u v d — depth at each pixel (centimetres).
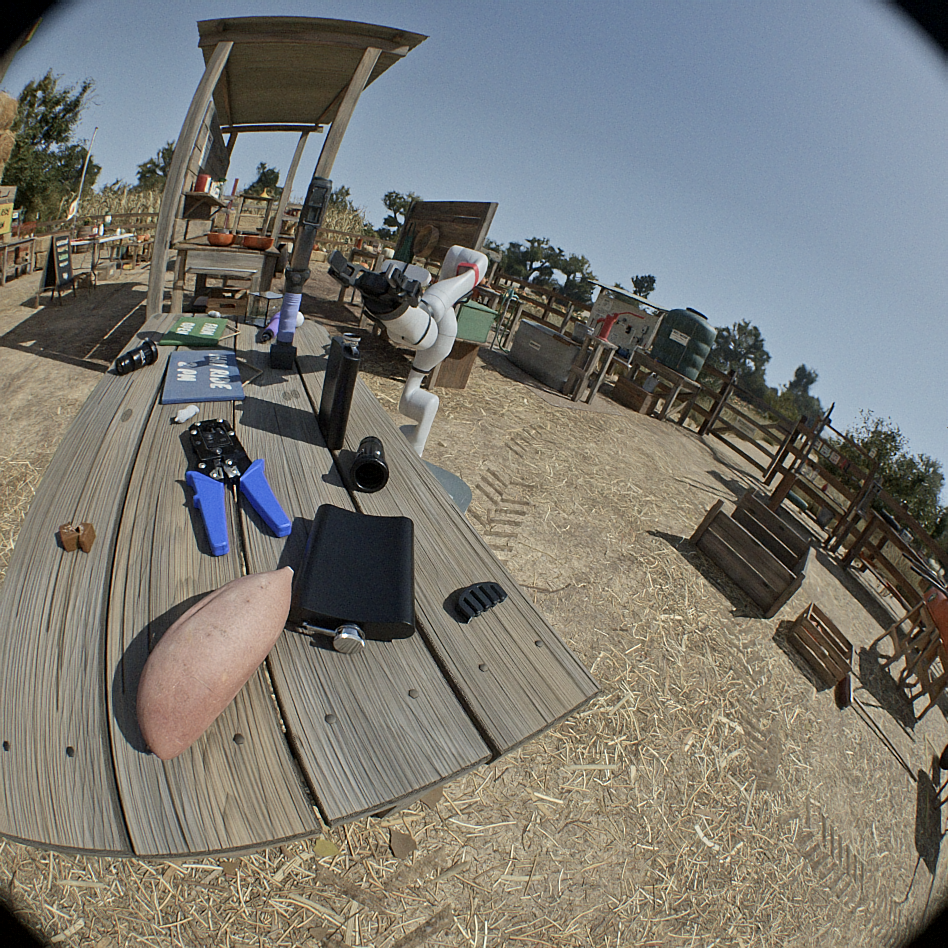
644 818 74.1
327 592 25.8
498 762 84.3
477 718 23.8
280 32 81.2
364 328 415.3
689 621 160.6
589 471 272.0
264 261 181.0
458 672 26.6
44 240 309.6
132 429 33.9
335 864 48.9
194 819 10.7
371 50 113.5
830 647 143.6
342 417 43.9
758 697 125.1
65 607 15.5
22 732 6.8
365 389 65.5
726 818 72.9
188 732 12.9
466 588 33.0
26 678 9.6
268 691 20.0
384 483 41.1
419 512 41.6
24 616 12.3
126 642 17.0
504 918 45.4
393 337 73.9
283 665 21.9
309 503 36.5
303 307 431.3
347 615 24.9
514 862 59.7
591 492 243.2
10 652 9.7
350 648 24.2
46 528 18.6
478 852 60.7
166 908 19.8
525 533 180.2
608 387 622.4
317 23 85.8
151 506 27.2
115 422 33.4
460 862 57.5
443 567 35.8
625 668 125.9
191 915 22.0
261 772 15.2
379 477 42.9
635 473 304.8
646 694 117.0
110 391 37.6
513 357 494.4
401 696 23.4
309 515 35.1
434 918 43.0
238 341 67.1
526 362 473.6
